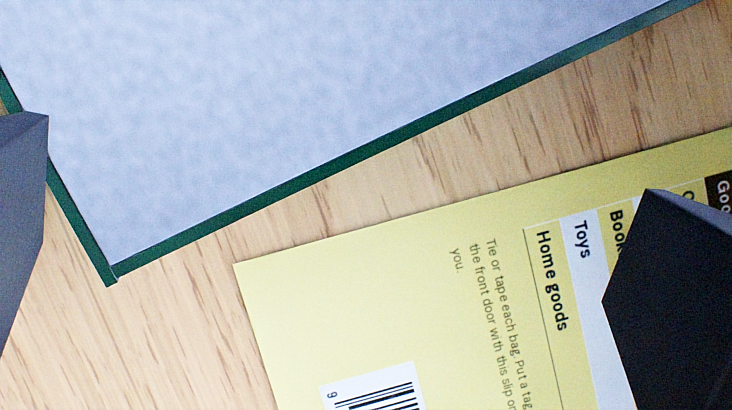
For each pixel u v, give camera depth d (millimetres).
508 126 287
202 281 291
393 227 290
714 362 65
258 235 289
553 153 290
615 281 79
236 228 288
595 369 307
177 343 295
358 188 288
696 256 68
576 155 291
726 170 294
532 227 294
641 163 291
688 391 68
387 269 293
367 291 295
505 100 285
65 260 286
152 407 299
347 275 293
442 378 303
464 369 303
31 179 67
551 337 303
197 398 299
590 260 298
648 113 289
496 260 295
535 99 286
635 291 76
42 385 295
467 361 303
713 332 66
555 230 294
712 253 66
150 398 298
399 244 292
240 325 295
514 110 286
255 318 293
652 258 74
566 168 291
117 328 292
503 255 295
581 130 289
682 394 69
